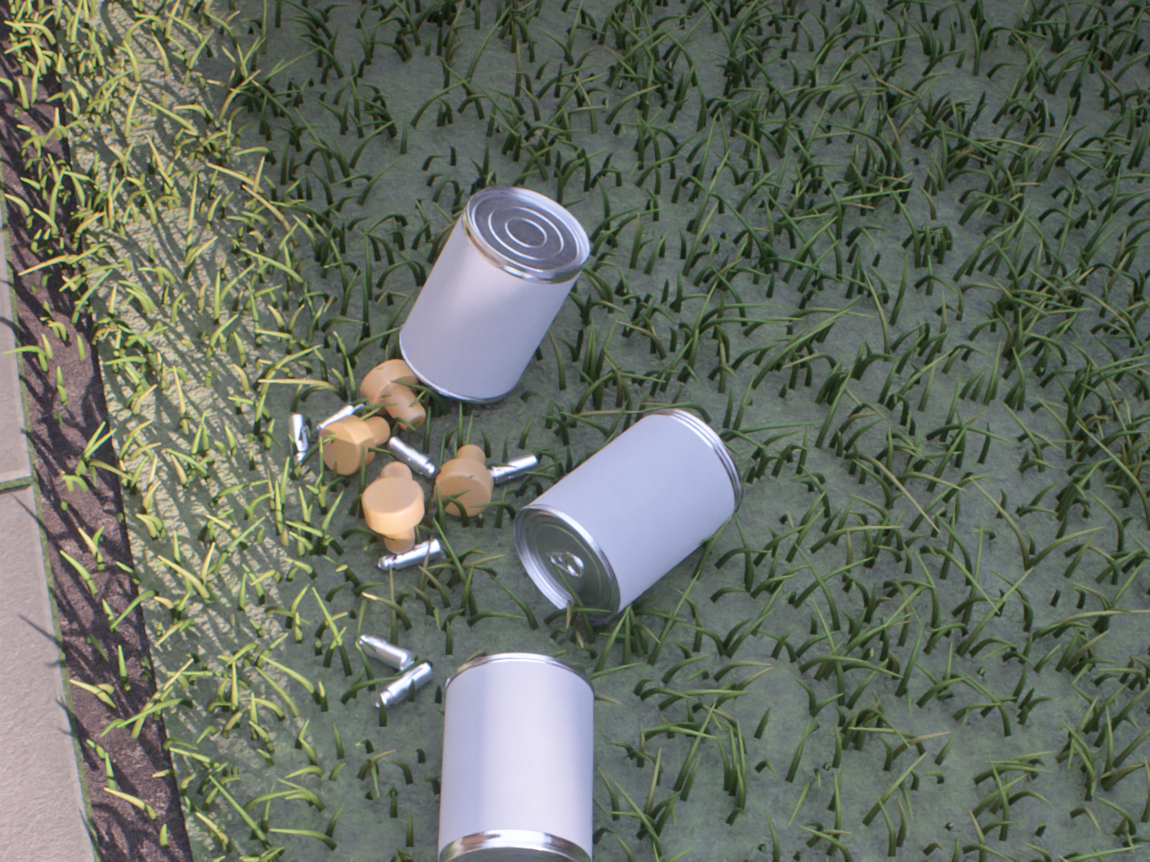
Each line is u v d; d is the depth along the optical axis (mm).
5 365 1139
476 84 1273
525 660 1012
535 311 1111
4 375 1136
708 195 1268
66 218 1213
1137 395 1279
